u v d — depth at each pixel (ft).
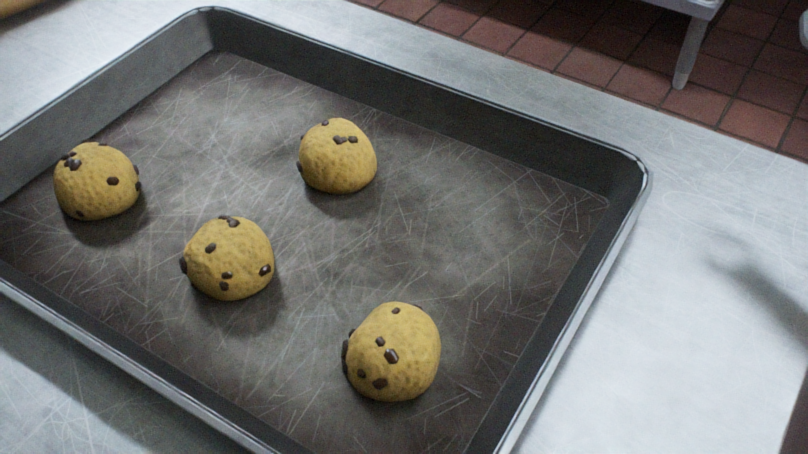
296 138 1.434
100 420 1.034
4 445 1.011
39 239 1.263
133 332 1.128
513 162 1.376
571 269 1.199
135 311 1.155
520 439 1.003
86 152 1.268
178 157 1.402
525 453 0.989
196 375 1.074
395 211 1.295
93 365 1.095
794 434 1.290
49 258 1.233
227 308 1.156
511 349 1.095
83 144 1.291
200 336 1.121
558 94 1.524
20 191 1.345
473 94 1.391
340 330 1.124
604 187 1.311
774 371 1.068
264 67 1.597
